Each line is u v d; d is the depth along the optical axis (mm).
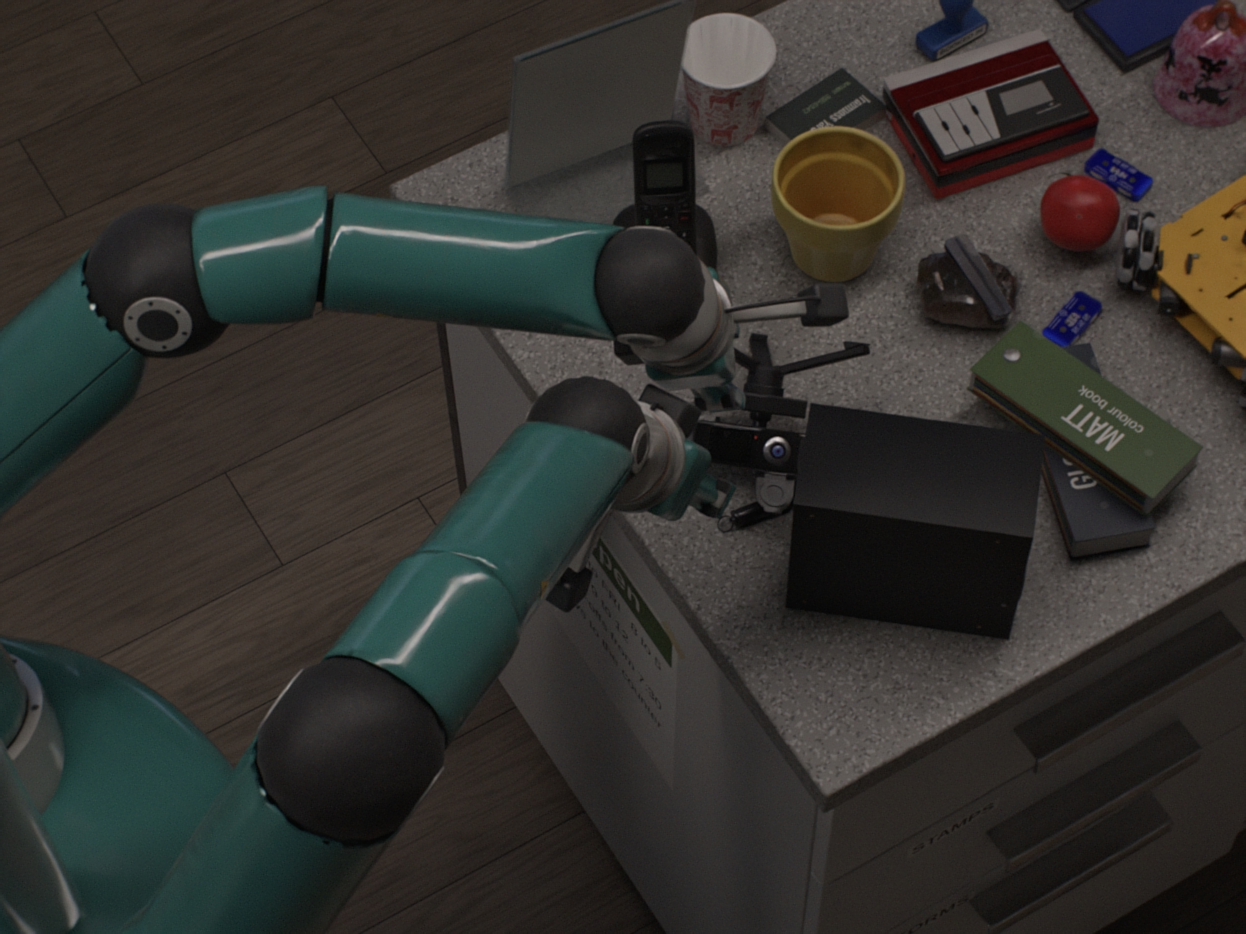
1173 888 2770
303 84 3380
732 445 1940
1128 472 1904
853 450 1806
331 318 3181
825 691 1874
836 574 1857
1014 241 2087
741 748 2050
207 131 3340
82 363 1534
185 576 2990
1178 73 2124
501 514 1378
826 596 1887
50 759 1790
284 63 3399
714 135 2129
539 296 1527
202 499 3045
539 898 2774
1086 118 2105
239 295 1511
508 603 1335
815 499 1785
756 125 2142
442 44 3413
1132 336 2036
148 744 1822
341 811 1271
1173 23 2190
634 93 2058
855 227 1976
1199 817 2499
